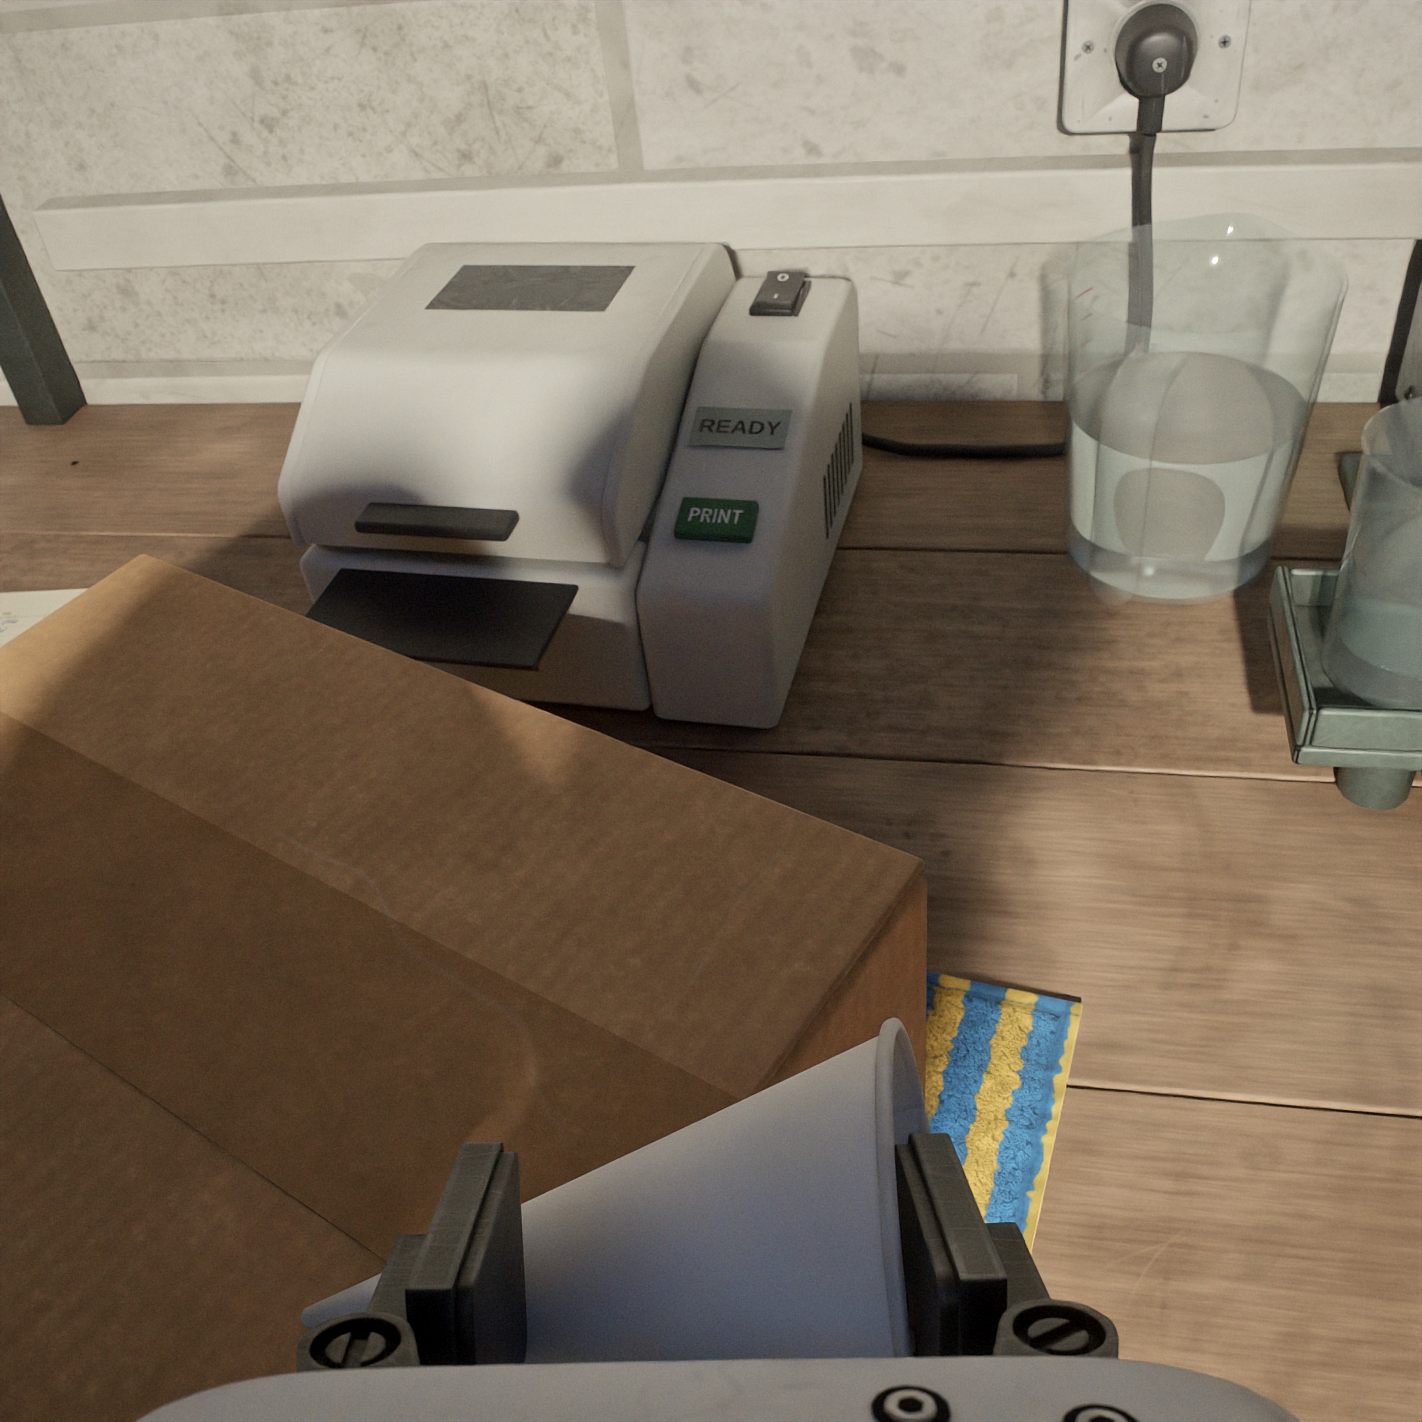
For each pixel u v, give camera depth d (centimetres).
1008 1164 45.2
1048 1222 44.0
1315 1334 40.4
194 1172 30.6
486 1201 17.1
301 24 76.4
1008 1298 15.8
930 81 72.3
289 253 82.7
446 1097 31.4
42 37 79.5
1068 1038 48.5
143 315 91.0
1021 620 67.0
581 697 63.9
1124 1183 44.7
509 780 39.3
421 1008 33.4
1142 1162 45.2
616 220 77.6
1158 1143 45.6
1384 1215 42.9
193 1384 27.0
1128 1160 45.3
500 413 59.5
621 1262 18.5
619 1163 20.2
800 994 32.6
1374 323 76.3
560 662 62.7
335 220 80.7
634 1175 19.5
